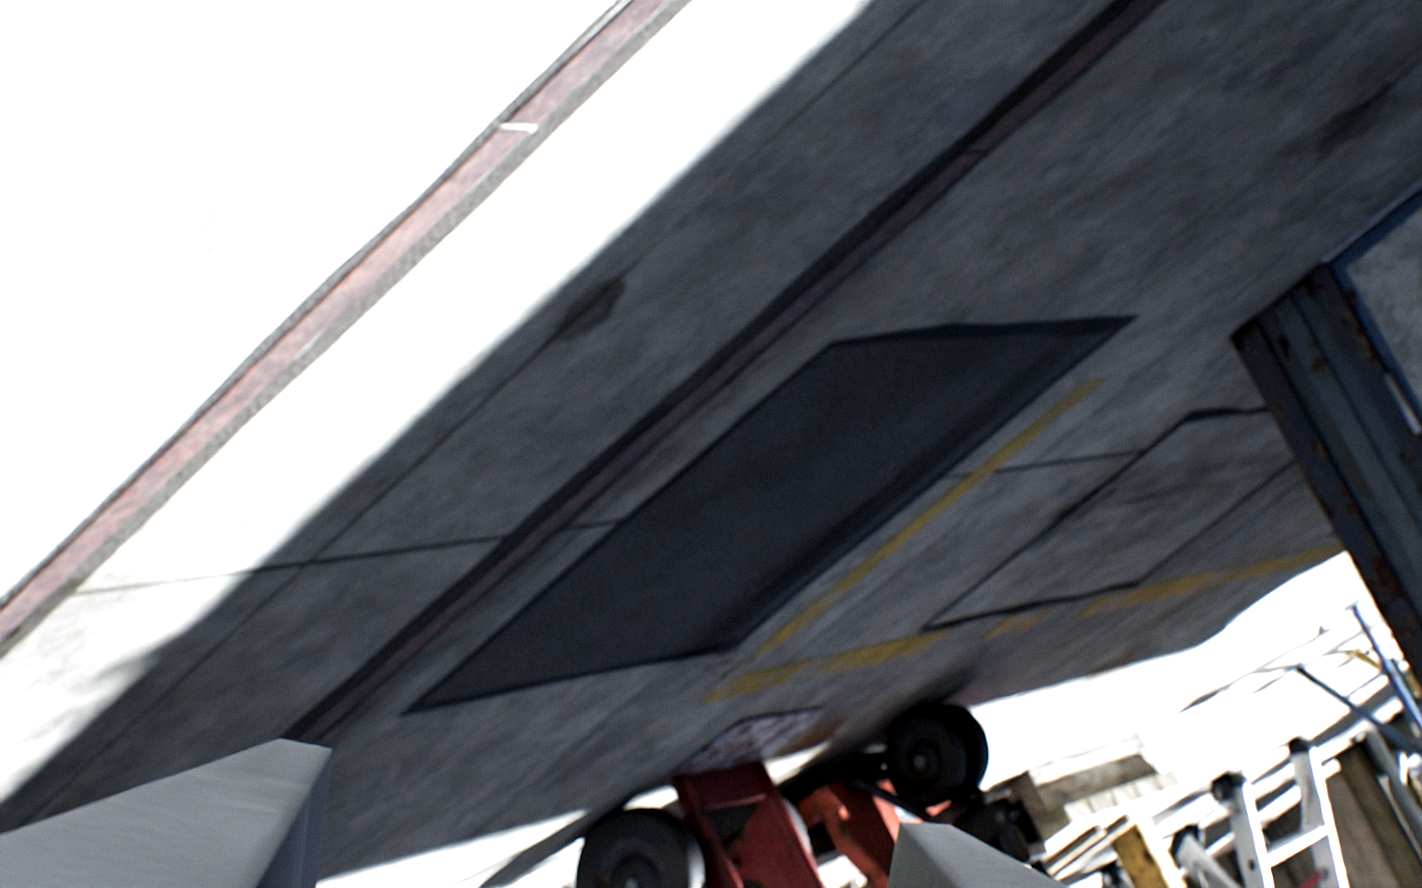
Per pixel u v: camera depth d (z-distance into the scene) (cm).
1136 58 418.2
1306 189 521.0
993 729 790.4
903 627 633.9
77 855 8.0
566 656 512.2
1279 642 933.6
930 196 418.2
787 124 370.0
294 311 336.4
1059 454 582.5
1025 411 542.2
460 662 482.2
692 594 522.8
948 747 704.7
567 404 409.7
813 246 410.6
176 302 318.6
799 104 366.1
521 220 349.7
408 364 367.3
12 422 321.2
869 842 700.0
